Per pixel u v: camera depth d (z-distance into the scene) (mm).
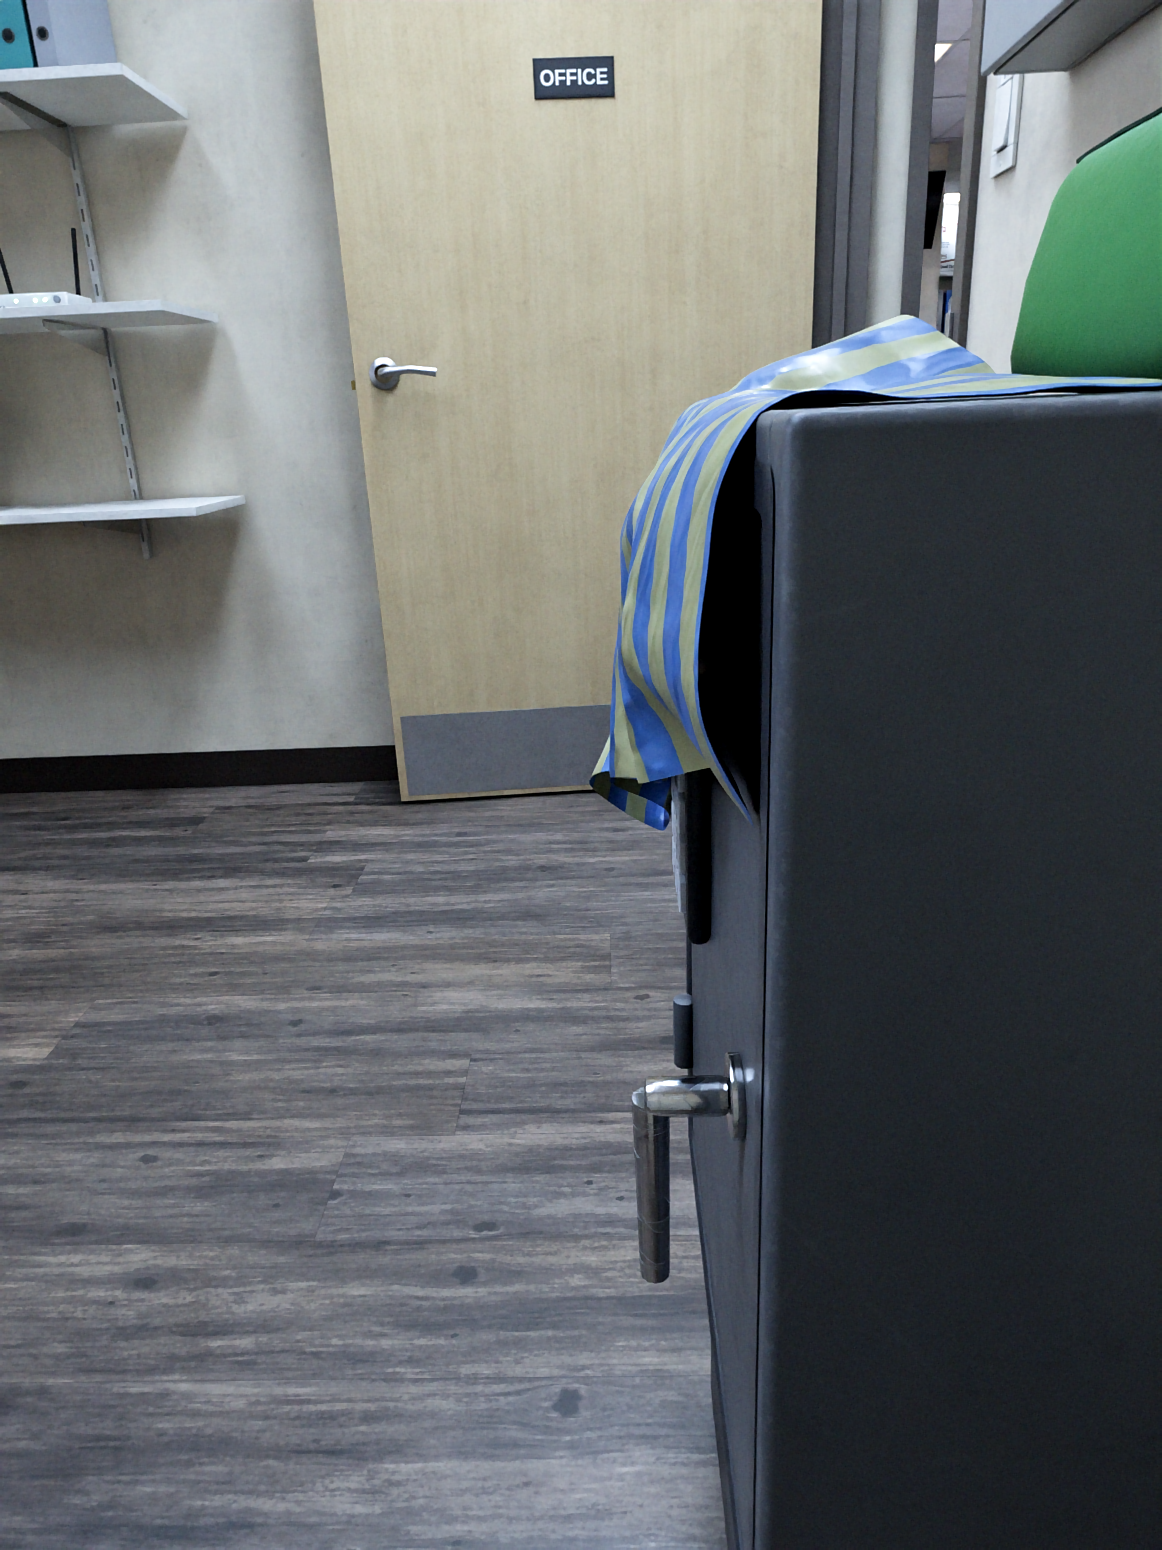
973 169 1271
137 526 2489
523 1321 1087
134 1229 1237
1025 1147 369
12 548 2554
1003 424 286
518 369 2238
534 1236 1198
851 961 345
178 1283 1156
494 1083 1477
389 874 2174
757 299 2221
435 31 2020
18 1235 1236
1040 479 291
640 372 2256
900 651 309
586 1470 931
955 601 303
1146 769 320
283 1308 1116
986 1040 354
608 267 2181
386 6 2002
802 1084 362
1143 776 320
